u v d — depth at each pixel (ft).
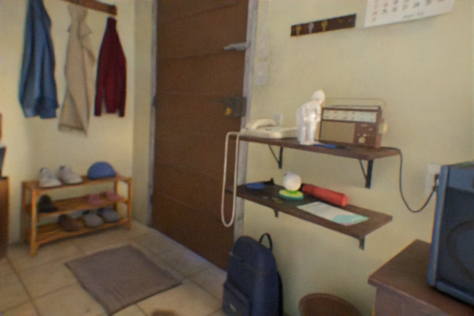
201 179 6.481
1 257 6.291
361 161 4.093
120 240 7.278
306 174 4.678
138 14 8.005
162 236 7.600
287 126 4.884
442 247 2.550
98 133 7.883
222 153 5.987
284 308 5.086
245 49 5.456
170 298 5.241
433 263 2.514
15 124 6.688
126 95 7.964
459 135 3.375
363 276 4.149
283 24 4.875
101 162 7.439
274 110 5.053
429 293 2.475
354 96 4.125
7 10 6.432
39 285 5.492
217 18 5.933
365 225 3.440
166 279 5.737
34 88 6.472
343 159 4.262
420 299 2.381
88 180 7.205
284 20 4.859
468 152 3.333
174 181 7.192
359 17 4.051
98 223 7.186
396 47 3.758
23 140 6.817
